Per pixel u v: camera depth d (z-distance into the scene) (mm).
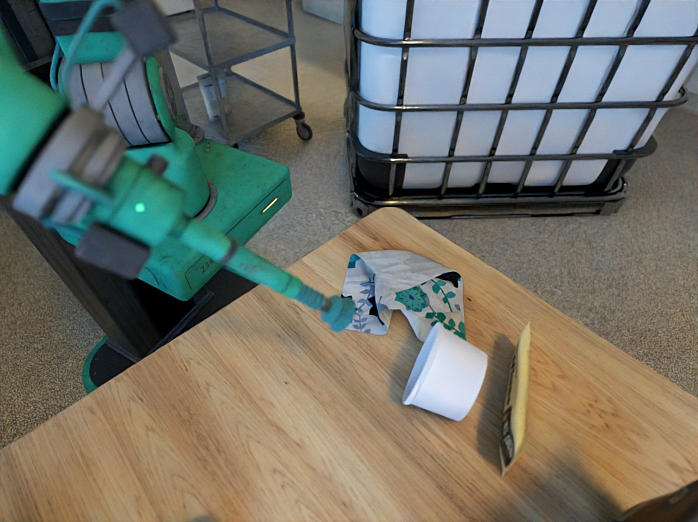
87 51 483
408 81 1360
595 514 390
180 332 1103
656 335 1406
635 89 1410
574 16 1232
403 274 557
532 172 1656
